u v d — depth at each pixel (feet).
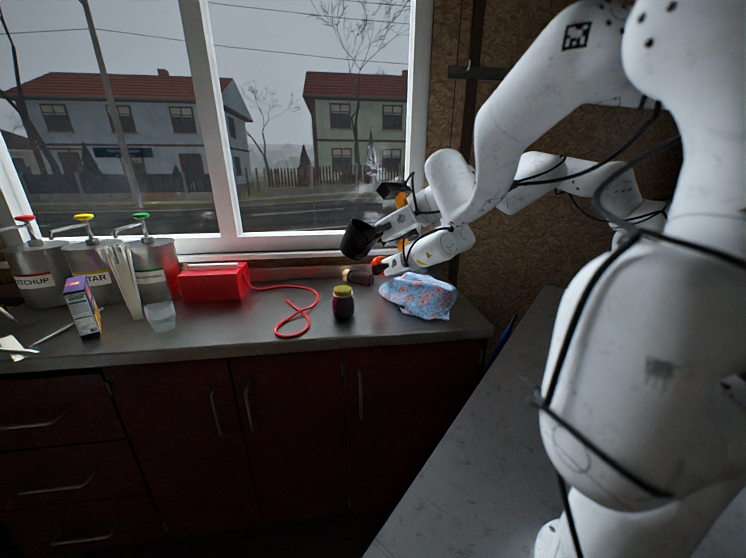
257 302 3.044
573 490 1.044
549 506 1.387
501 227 3.987
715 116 0.577
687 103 0.614
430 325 2.614
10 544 3.437
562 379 0.732
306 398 2.697
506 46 3.241
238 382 2.539
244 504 3.064
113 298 2.974
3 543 3.445
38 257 2.742
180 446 2.691
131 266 2.689
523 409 1.950
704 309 0.495
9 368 2.136
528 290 4.402
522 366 2.374
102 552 3.381
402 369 2.733
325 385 2.676
